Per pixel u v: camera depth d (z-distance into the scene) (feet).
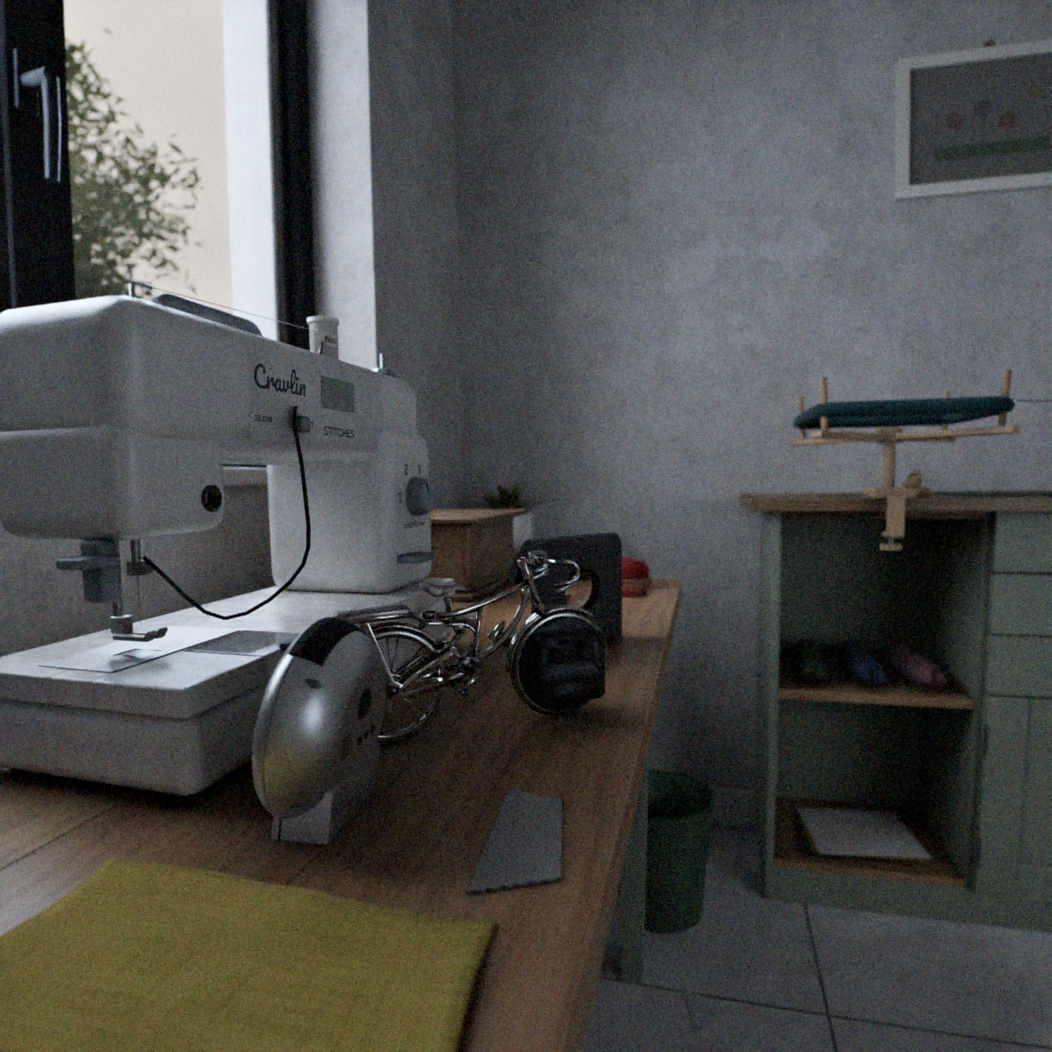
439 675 1.561
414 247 5.058
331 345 2.105
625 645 2.396
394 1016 0.731
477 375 5.980
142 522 1.239
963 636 4.400
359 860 1.056
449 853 1.074
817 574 5.289
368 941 0.855
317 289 4.561
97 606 2.422
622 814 1.195
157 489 1.262
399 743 1.533
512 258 5.801
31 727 1.294
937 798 4.838
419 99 5.111
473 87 5.759
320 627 1.147
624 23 5.377
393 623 1.506
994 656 4.060
